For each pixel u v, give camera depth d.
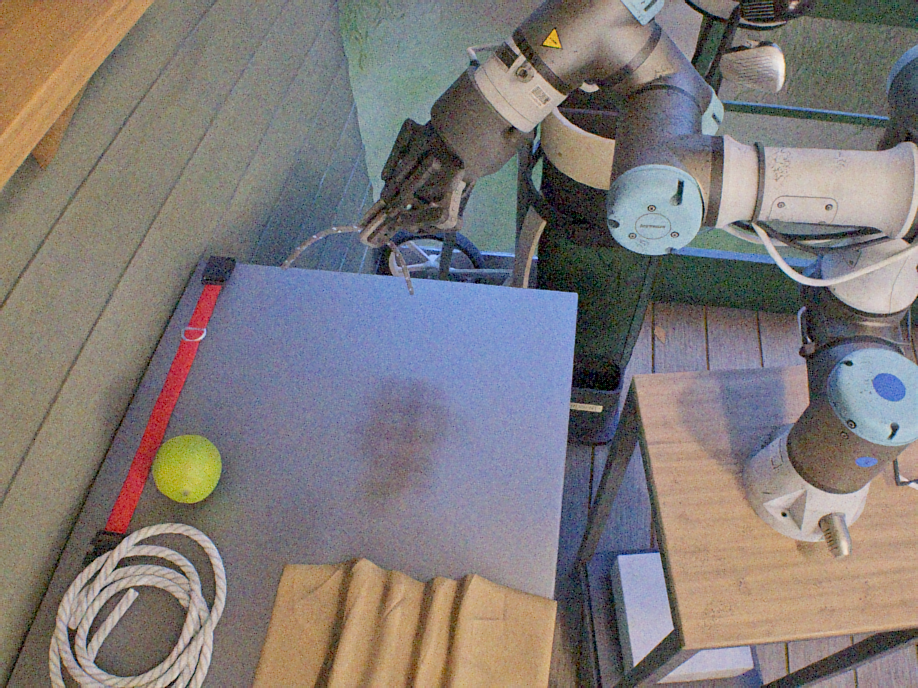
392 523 0.663
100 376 0.709
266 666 0.588
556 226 1.051
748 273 1.717
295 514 0.672
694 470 0.732
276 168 1.104
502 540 0.649
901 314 0.589
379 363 0.772
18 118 0.323
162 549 0.646
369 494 0.682
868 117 1.294
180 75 0.786
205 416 0.742
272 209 1.108
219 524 0.669
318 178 1.302
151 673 0.579
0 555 0.575
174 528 0.658
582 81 0.494
